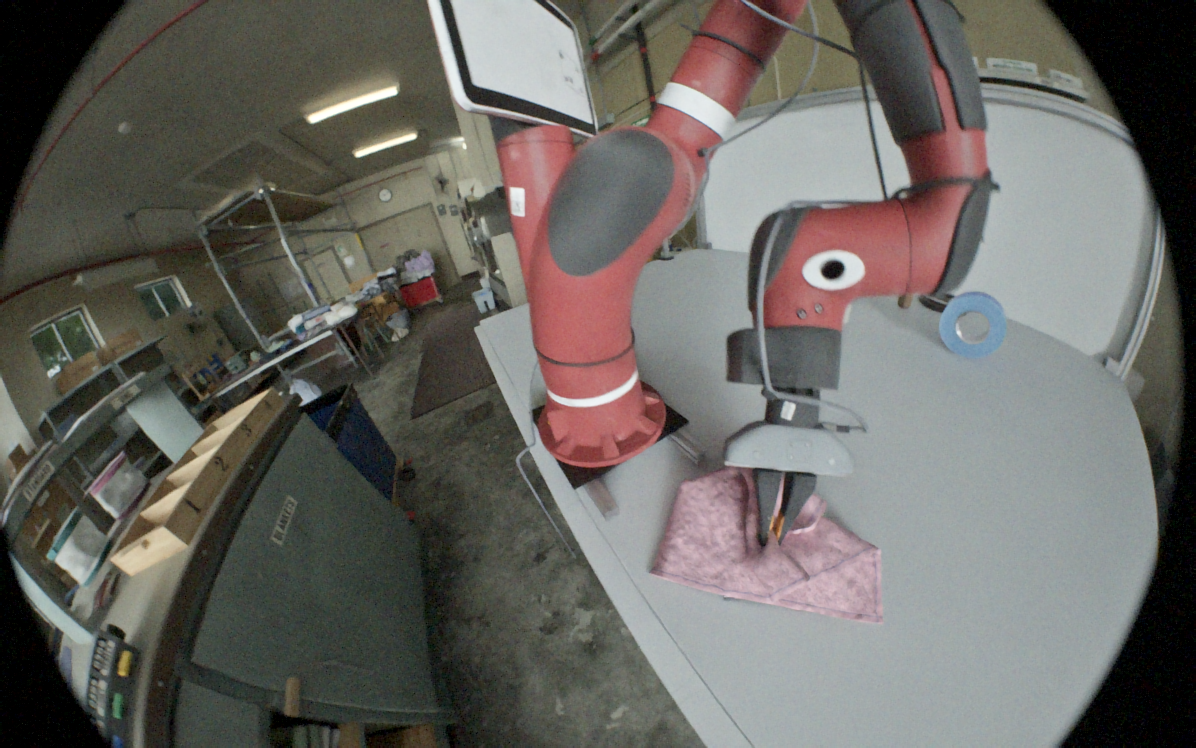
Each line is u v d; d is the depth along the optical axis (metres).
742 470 0.307
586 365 0.317
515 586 0.906
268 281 4.803
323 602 0.426
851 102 0.545
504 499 1.249
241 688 0.167
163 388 0.401
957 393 0.317
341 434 0.923
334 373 3.496
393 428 1.939
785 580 0.196
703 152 0.292
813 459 0.209
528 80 0.183
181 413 0.451
